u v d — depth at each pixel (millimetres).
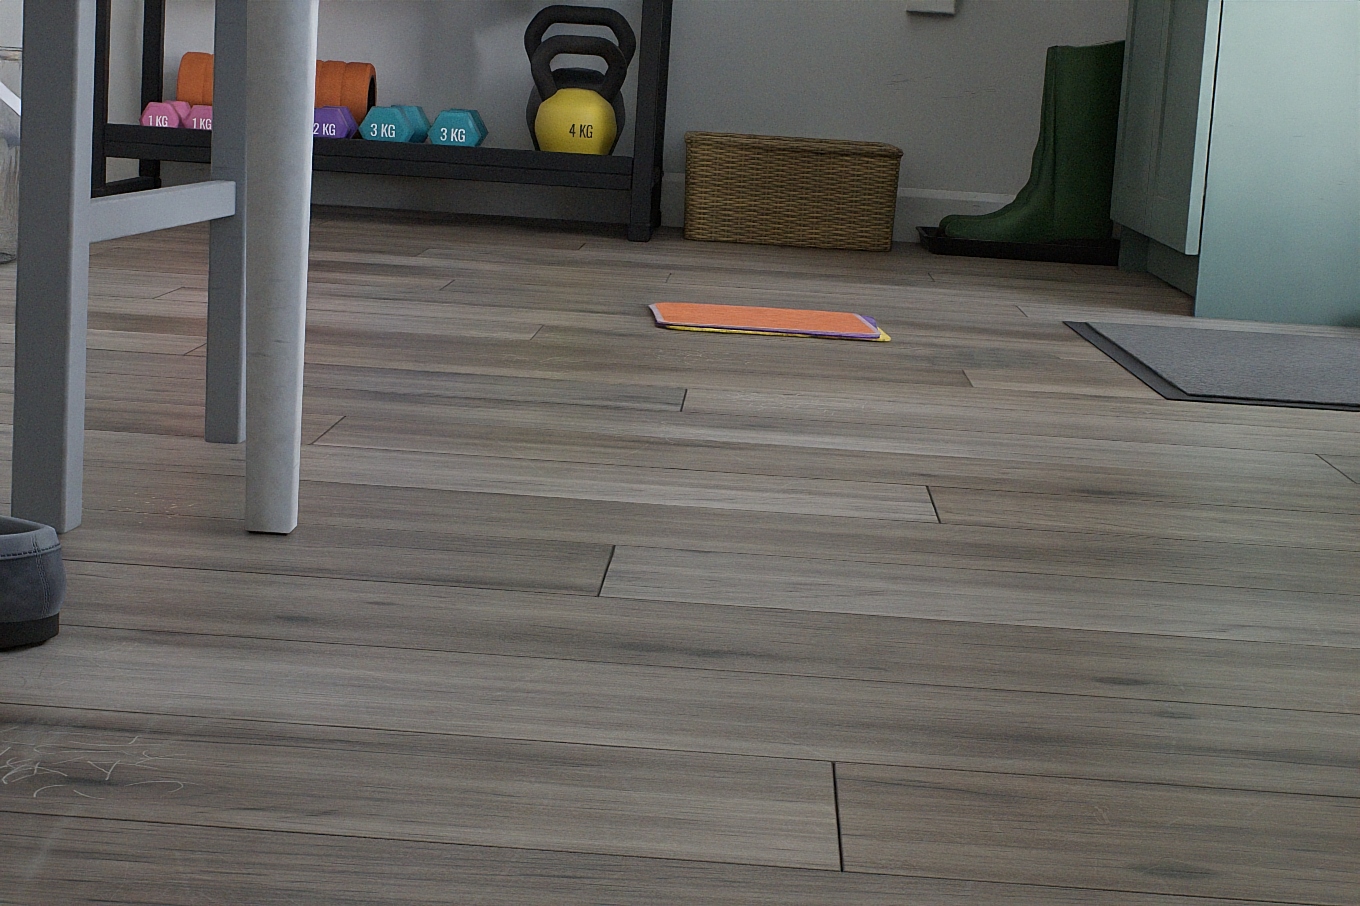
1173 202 3656
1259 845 1077
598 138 4298
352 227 4193
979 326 3208
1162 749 1223
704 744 1180
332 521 1662
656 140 4624
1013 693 1315
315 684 1244
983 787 1138
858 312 3290
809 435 2180
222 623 1359
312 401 2196
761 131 4685
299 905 929
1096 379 2719
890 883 996
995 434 2257
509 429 2106
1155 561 1704
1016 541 1745
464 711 1212
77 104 1526
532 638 1370
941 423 2305
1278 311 3524
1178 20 3751
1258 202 3504
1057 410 2445
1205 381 2714
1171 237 3644
